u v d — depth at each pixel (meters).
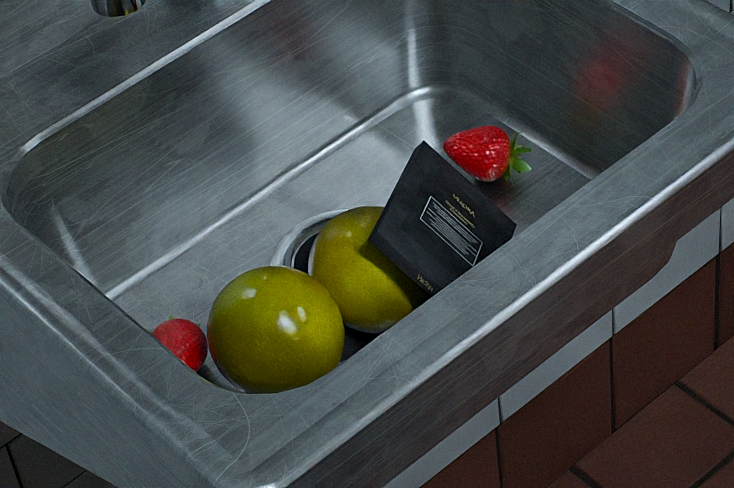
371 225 1.127
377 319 1.131
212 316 1.112
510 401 1.855
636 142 1.202
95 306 1.026
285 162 1.270
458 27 1.285
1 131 1.132
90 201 1.173
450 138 1.237
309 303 1.097
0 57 1.157
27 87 1.158
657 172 1.054
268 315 1.089
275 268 1.114
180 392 0.978
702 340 2.067
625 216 1.032
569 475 2.007
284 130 1.257
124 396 0.979
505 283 1.008
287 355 1.090
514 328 1.004
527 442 1.920
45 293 1.036
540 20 1.219
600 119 1.219
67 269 1.048
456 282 1.013
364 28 1.265
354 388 0.969
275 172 1.268
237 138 1.232
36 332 1.026
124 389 0.981
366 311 1.127
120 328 1.013
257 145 1.246
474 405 1.110
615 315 1.910
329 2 1.234
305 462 0.939
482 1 1.256
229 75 1.203
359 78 1.282
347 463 0.960
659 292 1.947
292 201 1.259
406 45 1.296
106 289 1.213
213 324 1.108
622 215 1.033
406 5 1.277
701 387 2.070
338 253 1.125
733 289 2.055
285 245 1.229
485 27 1.267
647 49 1.152
